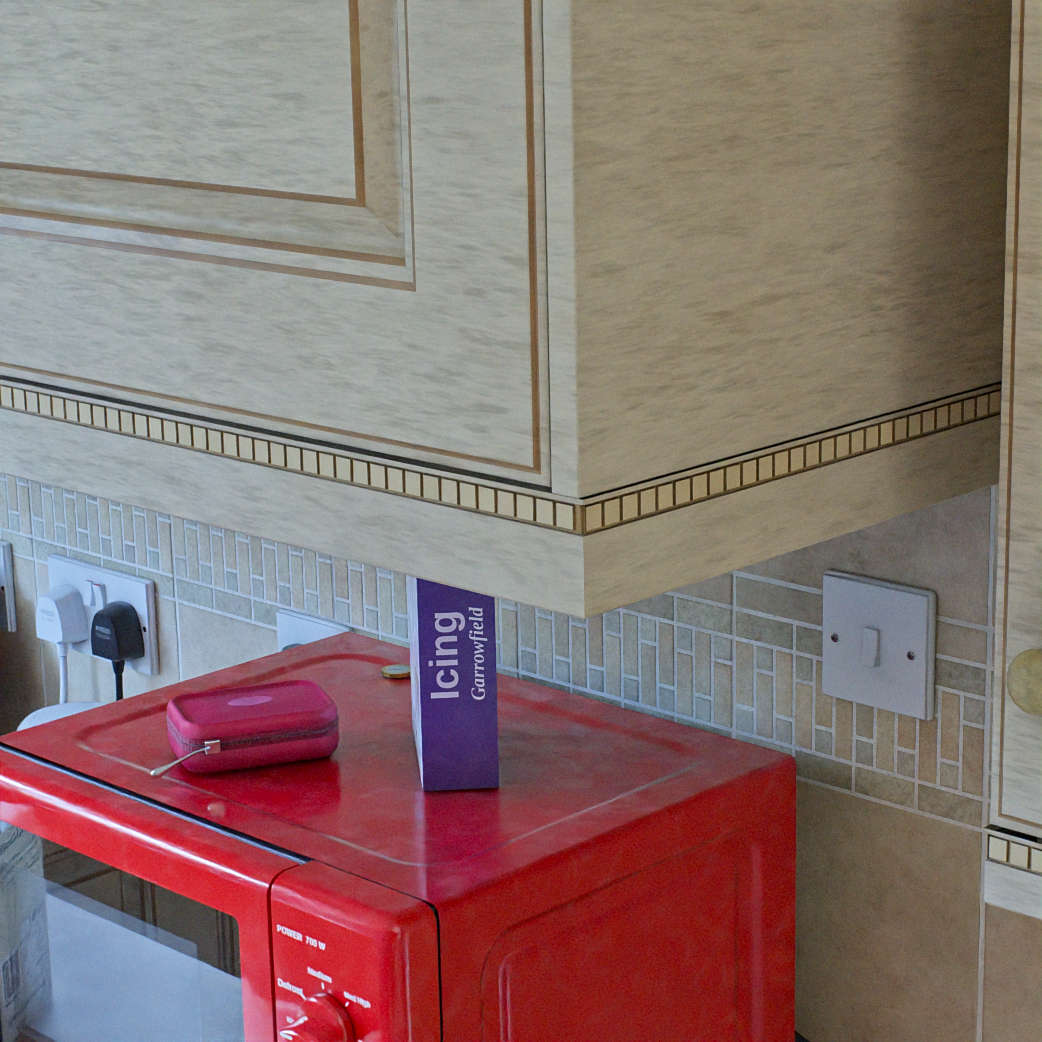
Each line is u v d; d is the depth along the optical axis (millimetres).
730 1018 1624
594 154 1195
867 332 1377
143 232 1432
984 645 1572
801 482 1354
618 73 1198
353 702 1758
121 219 1452
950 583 1581
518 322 1232
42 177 1492
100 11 1415
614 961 1527
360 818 1541
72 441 1517
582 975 1507
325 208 1322
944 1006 1651
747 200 1284
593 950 1511
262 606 2072
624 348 1233
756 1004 1642
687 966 1581
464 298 1255
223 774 1622
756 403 1316
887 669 1617
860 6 1326
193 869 1492
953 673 1593
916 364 1416
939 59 1385
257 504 1405
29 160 1490
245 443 1402
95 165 1446
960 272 1433
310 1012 1425
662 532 1276
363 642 1888
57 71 1454
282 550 2040
